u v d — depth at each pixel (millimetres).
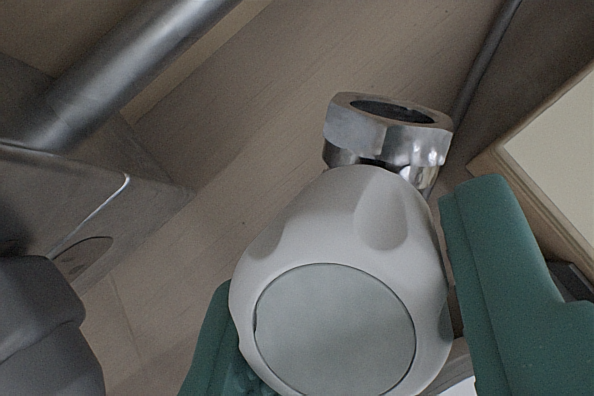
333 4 229
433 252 76
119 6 166
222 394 77
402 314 71
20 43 150
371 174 95
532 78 215
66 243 155
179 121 236
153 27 142
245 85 233
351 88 226
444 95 220
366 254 70
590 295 183
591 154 161
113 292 237
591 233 160
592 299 185
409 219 80
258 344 78
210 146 234
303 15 230
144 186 161
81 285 201
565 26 214
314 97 228
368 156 107
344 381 77
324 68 228
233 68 234
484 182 84
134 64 145
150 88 222
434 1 222
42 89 150
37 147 119
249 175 230
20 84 138
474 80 212
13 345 119
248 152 231
